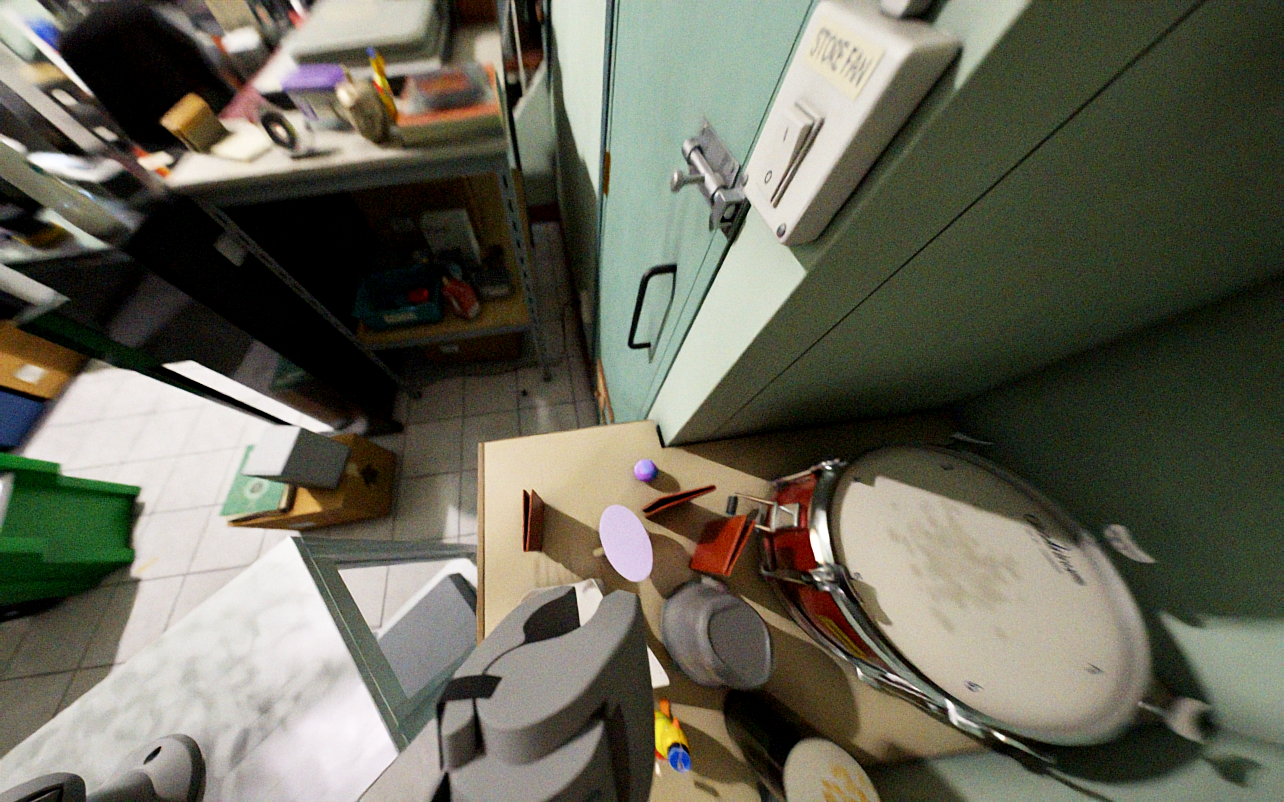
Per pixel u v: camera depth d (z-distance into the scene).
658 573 0.384
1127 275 0.214
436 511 1.229
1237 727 0.284
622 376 0.710
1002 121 0.114
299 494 1.008
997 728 0.307
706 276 0.275
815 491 0.317
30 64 1.653
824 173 0.133
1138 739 0.292
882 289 0.194
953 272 0.188
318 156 0.620
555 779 0.088
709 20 0.225
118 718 0.324
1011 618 0.255
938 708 0.251
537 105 1.531
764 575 0.360
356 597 1.104
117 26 0.679
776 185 0.155
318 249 1.199
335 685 0.327
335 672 0.332
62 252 0.535
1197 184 0.152
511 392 1.465
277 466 0.827
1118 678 0.235
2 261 0.534
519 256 0.854
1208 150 0.136
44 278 0.571
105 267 0.567
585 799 0.089
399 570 1.137
